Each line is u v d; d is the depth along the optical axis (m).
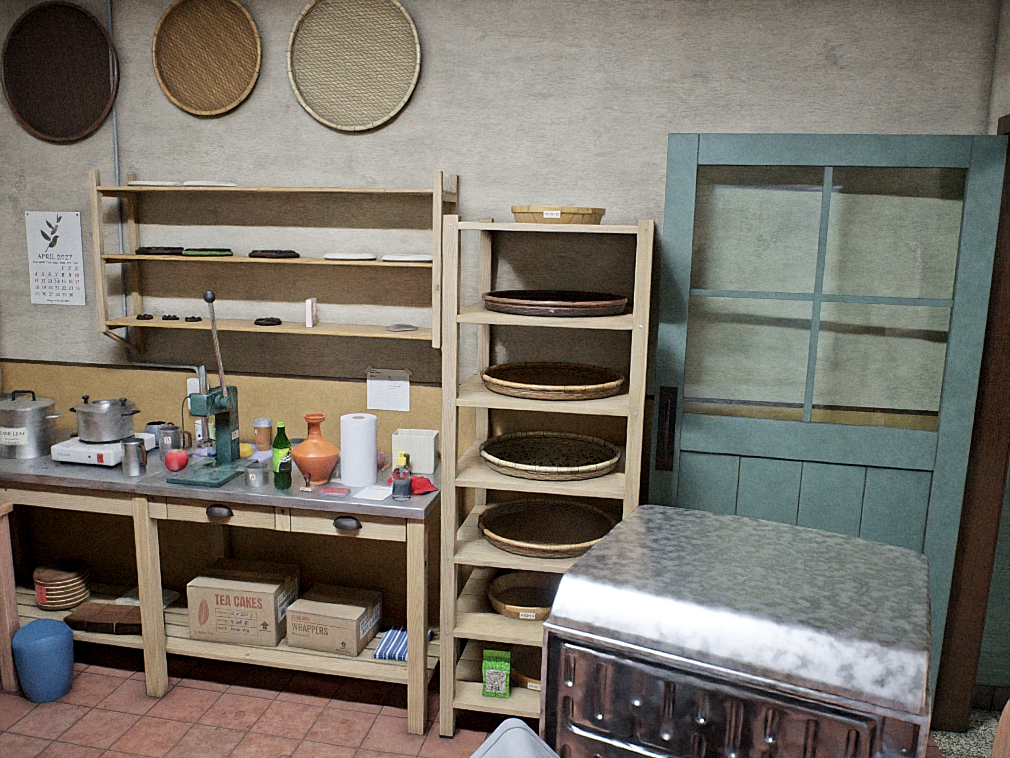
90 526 3.529
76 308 3.351
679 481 2.872
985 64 2.594
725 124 2.773
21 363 3.446
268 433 3.186
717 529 2.047
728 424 2.785
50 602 3.190
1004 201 2.495
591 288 2.954
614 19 2.776
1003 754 1.405
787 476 2.775
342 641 2.935
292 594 3.129
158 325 3.019
